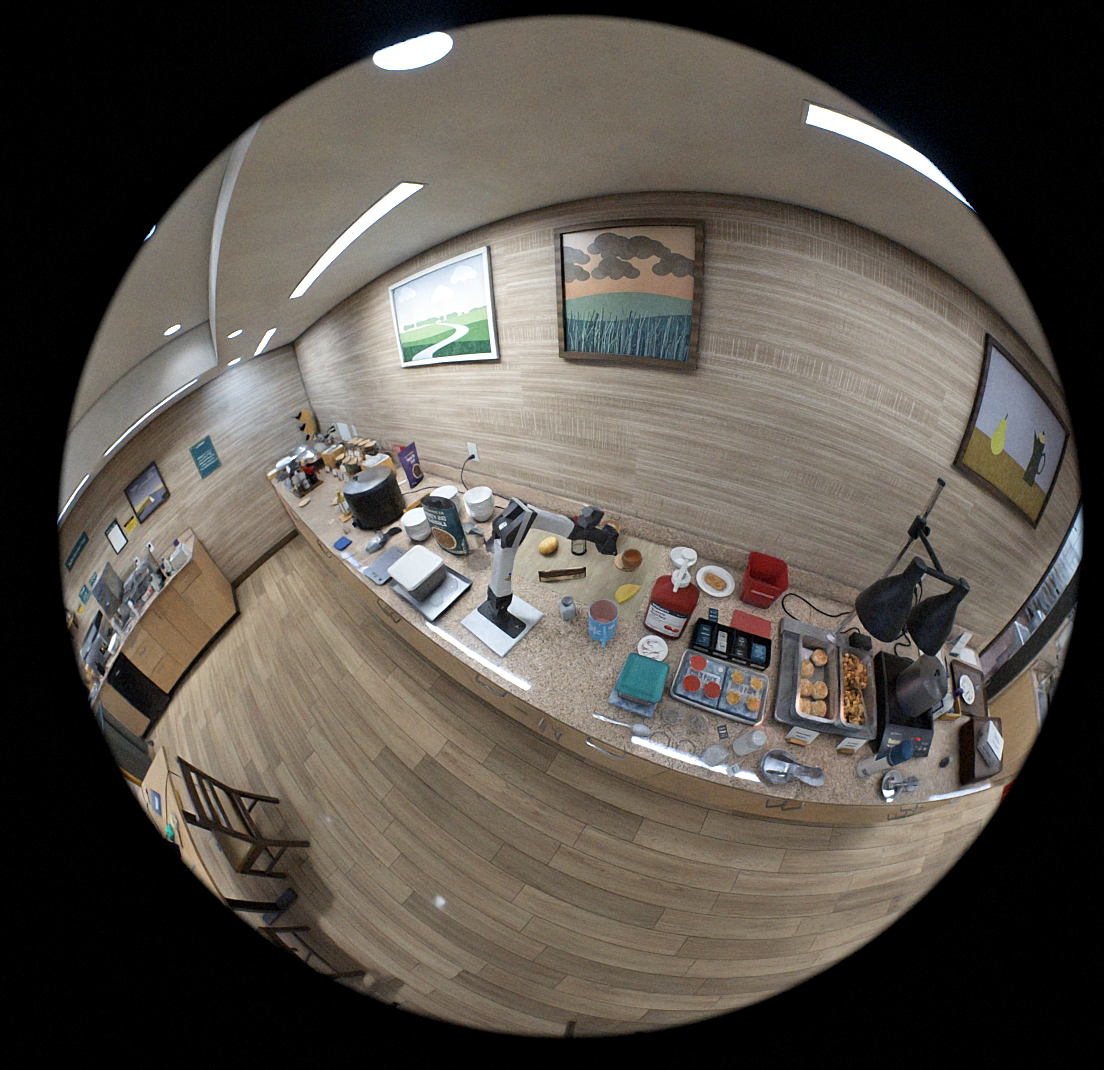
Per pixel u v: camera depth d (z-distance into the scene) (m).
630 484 1.246
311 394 2.450
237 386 1.664
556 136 0.258
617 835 0.967
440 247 0.913
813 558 0.973
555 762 1.309
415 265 1.017
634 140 0.261
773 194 0.338
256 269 0.354
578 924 0.547
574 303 0.880
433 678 1.691
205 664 1.292
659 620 0.911
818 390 0.665
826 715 0.605
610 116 0.183
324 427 2.692
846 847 0.498
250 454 2.081
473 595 1.130
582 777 1.238
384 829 0.872
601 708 0.782
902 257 0.232
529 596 1.125
